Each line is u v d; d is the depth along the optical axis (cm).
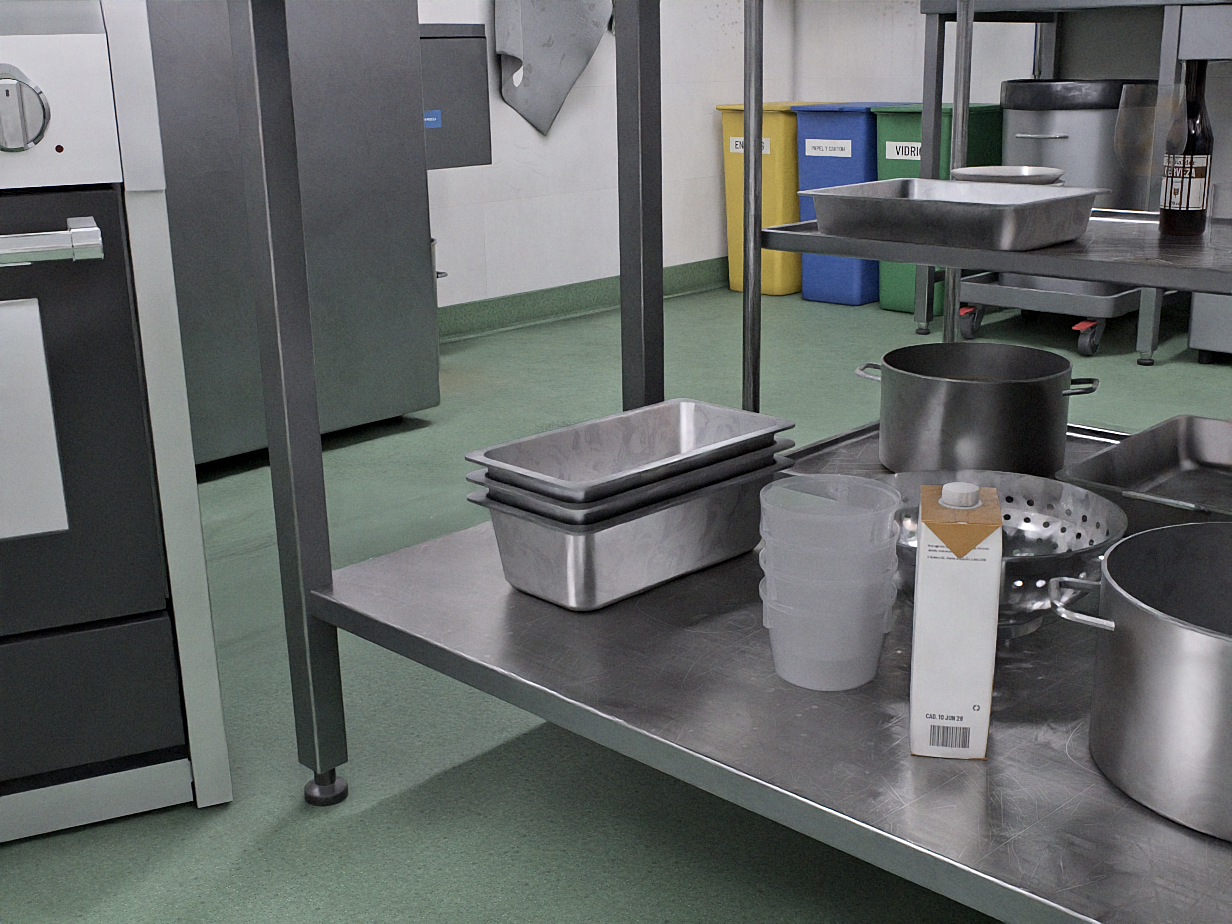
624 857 138.4
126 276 129.9
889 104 430.9
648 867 136.6
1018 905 89.0
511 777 154.4
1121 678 98.3
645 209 167.9
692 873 135.4
